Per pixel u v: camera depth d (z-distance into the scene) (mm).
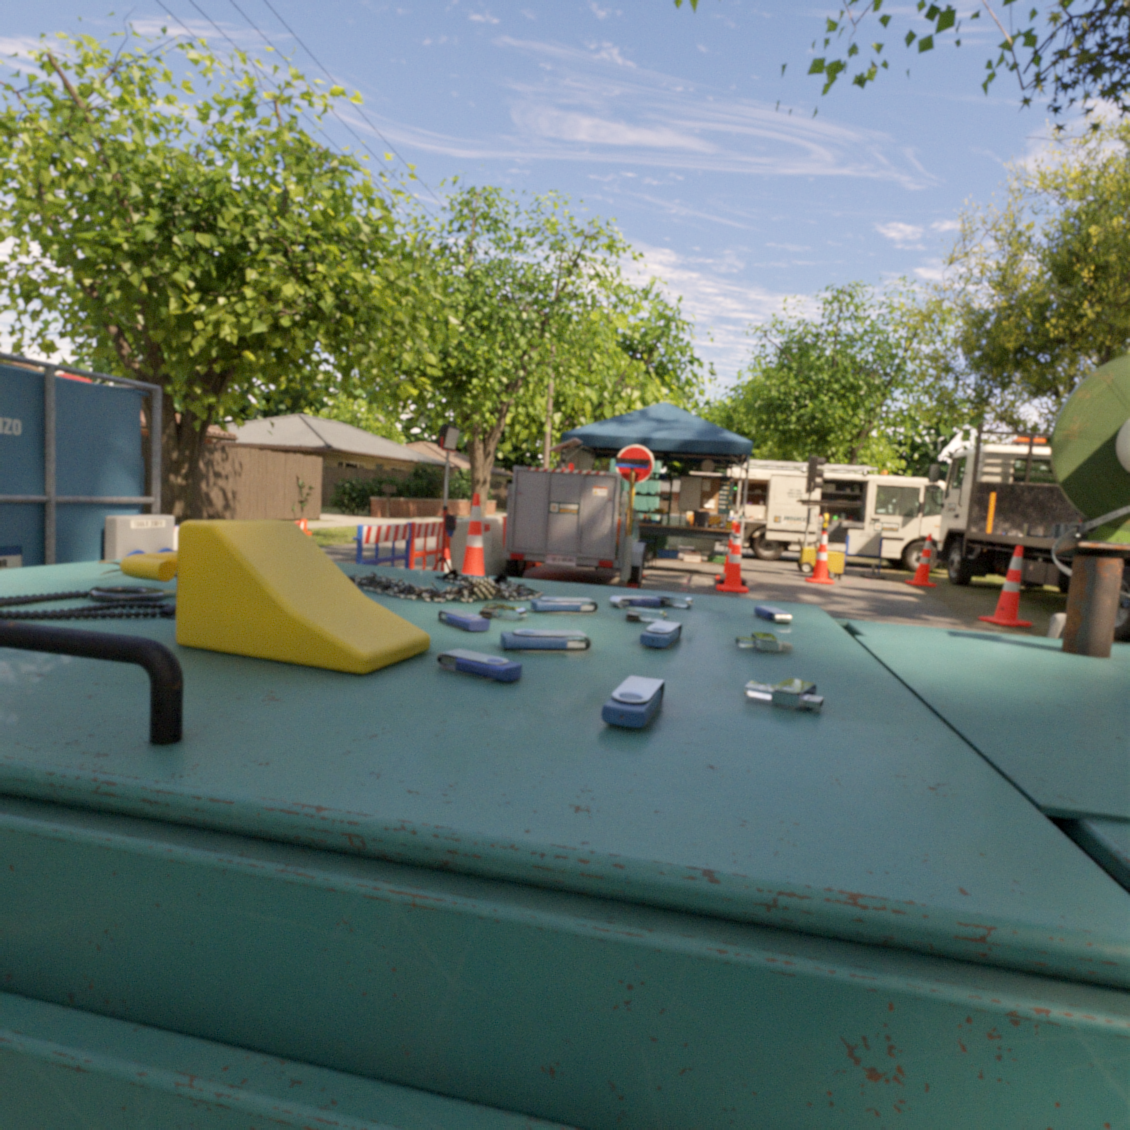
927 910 205
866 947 209
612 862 221
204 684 375
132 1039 233
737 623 689
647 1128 212
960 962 205
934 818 267
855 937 207
